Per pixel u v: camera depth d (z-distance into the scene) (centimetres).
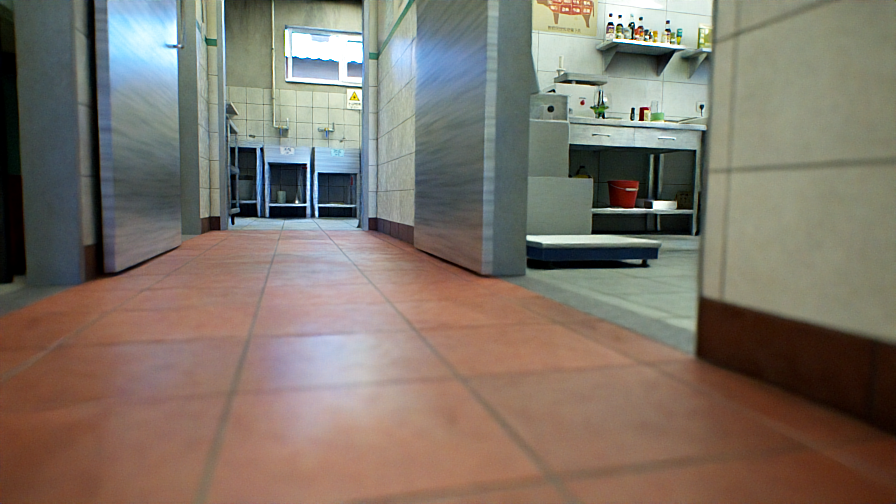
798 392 74.2
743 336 83.2
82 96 159.6
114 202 170.4
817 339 71.5
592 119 408.7
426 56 253.5
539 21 463.6
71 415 63.9
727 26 85.8
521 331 108.7
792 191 74.9
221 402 68.7
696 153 437.9
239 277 174.6
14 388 72.4
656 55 495.9
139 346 93.4
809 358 72.6
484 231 180.5
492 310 129.0
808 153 72.5
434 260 232.5
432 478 50.9
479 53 182.3
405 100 327.5
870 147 64.8
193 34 351.3
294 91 720.2
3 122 152.9
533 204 262.0
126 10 184.3
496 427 62.6
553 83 472.2
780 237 76.8
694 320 121.6
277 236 357.7
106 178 169.1
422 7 260.4
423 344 97.8
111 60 168.5
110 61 167.6
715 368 86.4
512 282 173.6
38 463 52.5
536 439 59.6
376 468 52.6
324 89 729.9
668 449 57.7
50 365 82.3
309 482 49.8
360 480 50.3
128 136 185.5
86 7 163.3
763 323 79.7
